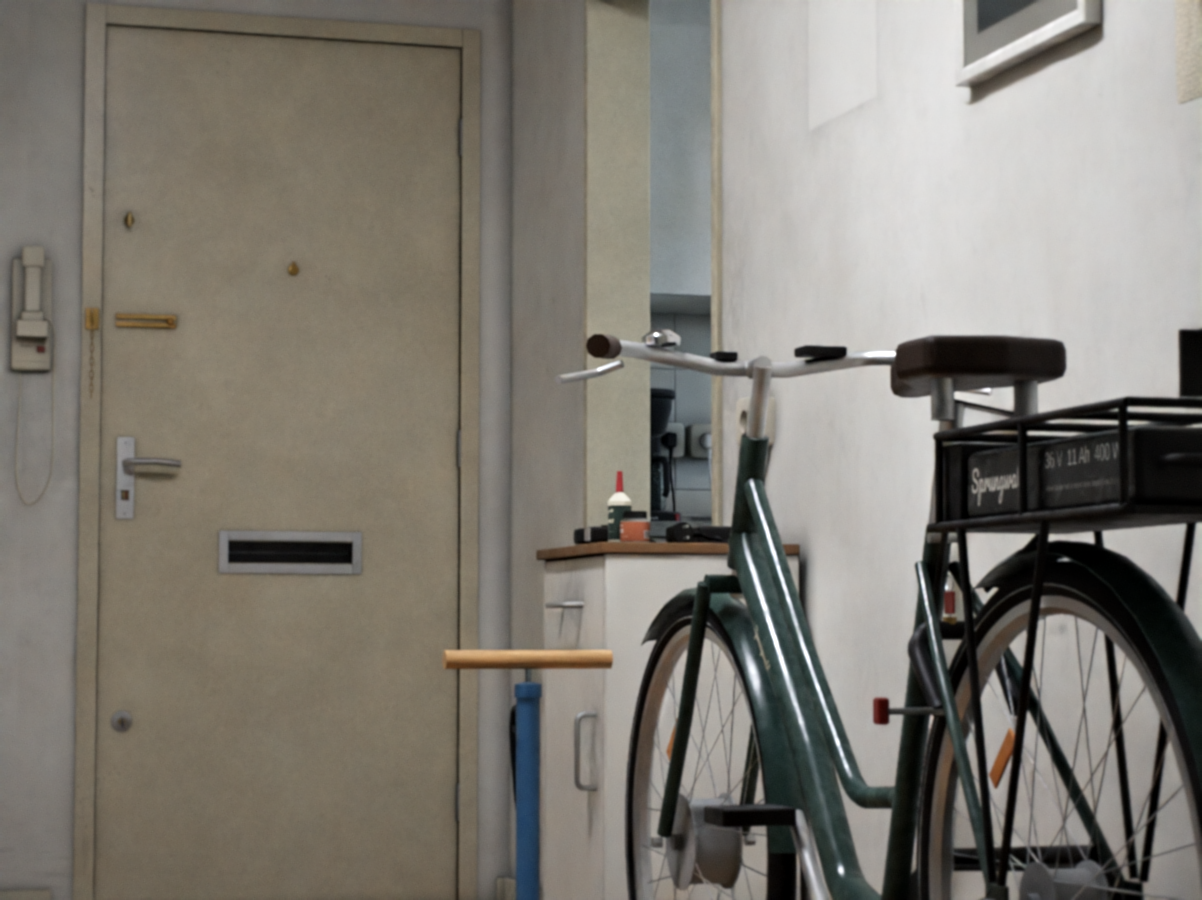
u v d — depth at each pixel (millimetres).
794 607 3357
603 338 3259
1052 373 2784
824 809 3215
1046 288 3395
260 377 6048
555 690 4418
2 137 5918
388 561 6104
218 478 6004
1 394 5878
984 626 2754
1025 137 3467
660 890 4119
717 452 4662
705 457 6293
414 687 6101
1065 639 3321
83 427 5913
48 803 5846
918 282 3810
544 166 5941
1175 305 3060
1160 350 3093
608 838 4101
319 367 6089
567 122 5752
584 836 4223
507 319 6226
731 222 4642
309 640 6038
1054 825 3341
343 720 6048
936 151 3755
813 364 3556
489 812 6132
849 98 4094
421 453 6144
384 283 6147
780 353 4379
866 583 3983
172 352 5994
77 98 5972
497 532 6184
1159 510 2322
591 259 5531
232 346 6034
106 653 5905
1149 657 2397
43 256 5880
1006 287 3515
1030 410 2806
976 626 2768
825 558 4155
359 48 6168
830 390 4148
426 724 6103
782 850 3350
